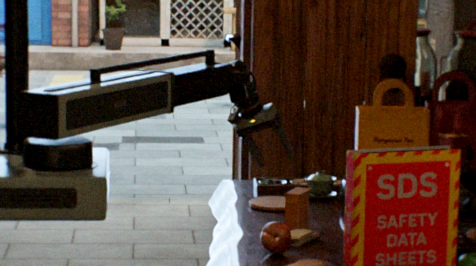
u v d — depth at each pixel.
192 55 3.231
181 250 6.516
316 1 4.879
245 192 4.107
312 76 4.923
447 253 3.100
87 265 6.206
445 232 3.090
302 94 4.935
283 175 4.988
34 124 2.698
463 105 4.171
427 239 3.078
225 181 4.276
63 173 2.680
